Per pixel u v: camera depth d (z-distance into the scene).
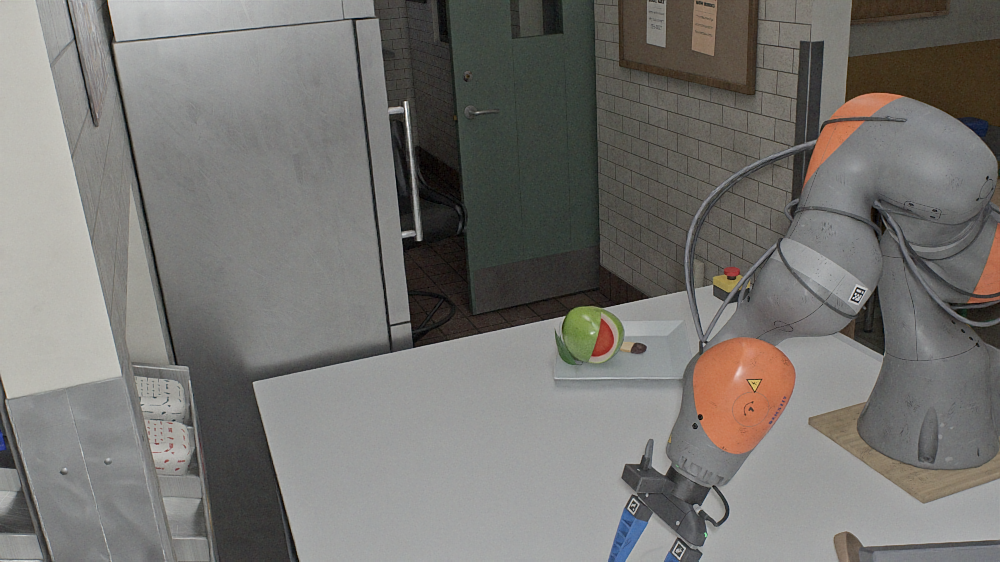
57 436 0.843
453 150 6.568
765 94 3.049
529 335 2.223
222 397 2.105
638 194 4.031
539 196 4.338
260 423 2.160
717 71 3.263
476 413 1.875
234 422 2.135
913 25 4.338
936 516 1.458
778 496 1.539
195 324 2.028
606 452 1.704
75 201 0.786
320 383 2.050
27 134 0.756
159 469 1.448
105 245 0.934
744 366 1.163
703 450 1.188
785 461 1.637
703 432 1.188
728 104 3.261
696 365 1.226
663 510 1.235
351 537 1.508
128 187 1.540
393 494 1.618
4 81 0.738
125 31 1.790
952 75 4.523
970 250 1.361
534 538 1.475
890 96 1.189
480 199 4.222
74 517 0.874
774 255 1.212
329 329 2.147
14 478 1.339
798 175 2.960
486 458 1.711
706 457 1.187
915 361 1.546
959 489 1.510
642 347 2.073
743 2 3.046
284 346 2.120
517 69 4.093
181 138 1.892
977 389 1.539
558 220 4.420
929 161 1.121
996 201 3.320
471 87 4.034
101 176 1.044
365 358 2.159
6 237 0.776
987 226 1.360
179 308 2.004
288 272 2.067
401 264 2.163
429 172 7.207
